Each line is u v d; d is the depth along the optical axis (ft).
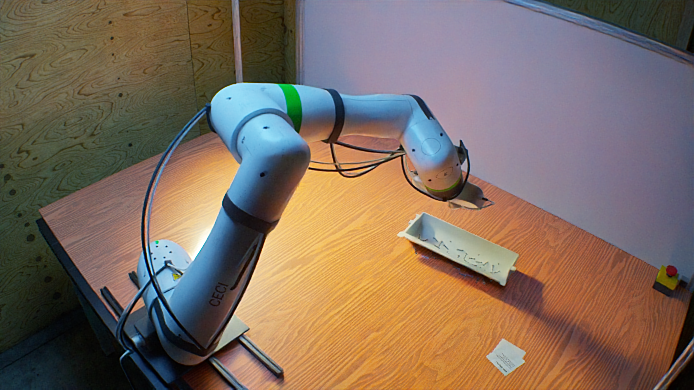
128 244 4.729
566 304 4.291
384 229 5.109
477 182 5.898
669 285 4.285
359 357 3.798
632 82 4.164
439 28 5.456
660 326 4.024
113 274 4.375
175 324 2.852
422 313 4.195
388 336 3.980
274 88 3.089
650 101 4.105
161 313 2.966
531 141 5.250
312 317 4.117
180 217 5.123
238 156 2.835
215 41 7.254
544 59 4.733
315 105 3.188
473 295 4.381
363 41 6.330
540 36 4.653
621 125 4.424
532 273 4.629
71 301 7.140
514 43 4.893
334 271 4.581
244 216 2.628
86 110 6.111
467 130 5.802
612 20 4.561
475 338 3.975
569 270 4.668
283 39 8.289
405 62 6.011
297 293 4.335
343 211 5.330
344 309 4.206
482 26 5.067
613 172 4.685
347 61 6.683
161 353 3.606
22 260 6.175
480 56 5.250
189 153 6.180
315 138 3.317
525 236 5.091
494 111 5.428
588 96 4.558
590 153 4.795
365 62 6.466
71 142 6.128
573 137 4.865
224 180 5.716
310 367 3.700
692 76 3.703
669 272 4.287
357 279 4.508
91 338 6.886
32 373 6.199
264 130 2.620
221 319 2.879
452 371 3.701
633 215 4.692
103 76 6.094
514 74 5.053
